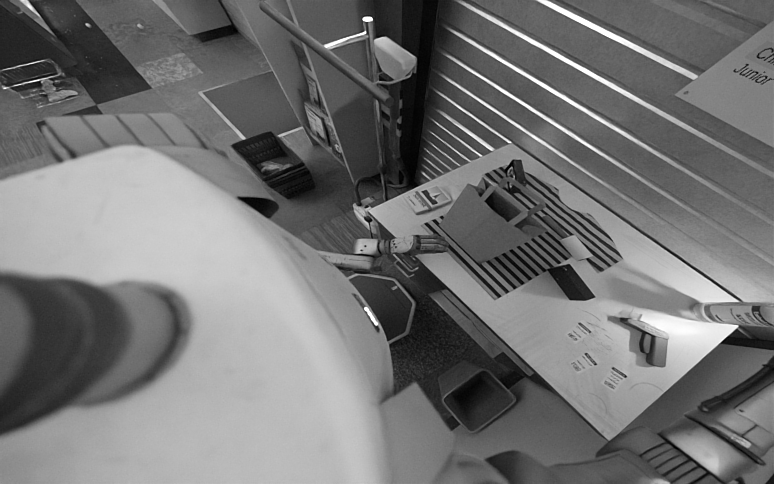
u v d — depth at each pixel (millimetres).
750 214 595
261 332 111
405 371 1438
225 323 112
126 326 87
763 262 643
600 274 772
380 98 438
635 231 834
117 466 92
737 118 500
